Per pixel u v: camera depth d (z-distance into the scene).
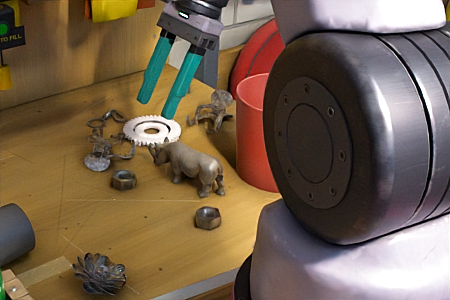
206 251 0.786
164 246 0.789
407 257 0.366
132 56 1.217
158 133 1.020
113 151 0.979
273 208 0.413
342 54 0.327
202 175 0.866
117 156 0.967
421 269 0.369
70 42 1.108
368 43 0.336
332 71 0.332
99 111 1.092
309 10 0.357
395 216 0.334
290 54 0.366
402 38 0.348
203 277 0.744
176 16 0.833
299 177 0.378
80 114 1.078
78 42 1.119
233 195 0.897
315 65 0.345
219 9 0.826
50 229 0.801
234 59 1.402
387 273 0.363
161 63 0.869
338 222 0.352
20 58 1.053
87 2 0.994
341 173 0.339
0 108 1.067
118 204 0.860
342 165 0.337
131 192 0.887
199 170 0.870
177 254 0.777
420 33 0.359
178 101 0.852
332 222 0.358
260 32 1.370
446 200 0.352
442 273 0.372
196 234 0.815
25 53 1.055
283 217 0.405
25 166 0.925
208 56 1.316
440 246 0.377
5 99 1.067
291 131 0.377
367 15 0.342
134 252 0.775
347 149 0.330
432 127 0.323
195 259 0.771
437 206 0.353
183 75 0.834
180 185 0.910
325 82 0.339
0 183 0.881
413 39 0.349
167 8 0.842
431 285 0.366
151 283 0.728
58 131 1.022
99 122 1.057
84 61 1.147
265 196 0.900
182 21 0.827
